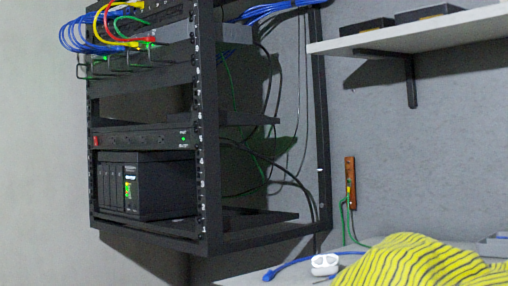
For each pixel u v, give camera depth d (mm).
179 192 1306
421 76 1082
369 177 1167
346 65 1246
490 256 809
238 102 1545
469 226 957
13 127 1440
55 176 1487
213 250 1023
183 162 1327
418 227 1051
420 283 599
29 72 1492
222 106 1600
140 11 1267
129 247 1582
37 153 1467
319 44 1015
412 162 1081
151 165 1273
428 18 848
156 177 1276
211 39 1101
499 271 588
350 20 1245
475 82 980
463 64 1004
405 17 884
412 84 1083
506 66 929
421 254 637
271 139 1428
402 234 718
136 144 1243
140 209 1236
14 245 1383
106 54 1364
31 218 1425
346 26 989
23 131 1454
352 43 952
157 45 1199
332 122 1267
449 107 1023
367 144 1180
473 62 987
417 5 1100
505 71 930
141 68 1247
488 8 744
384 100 1153
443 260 649
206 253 1016
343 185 1224
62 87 1543
